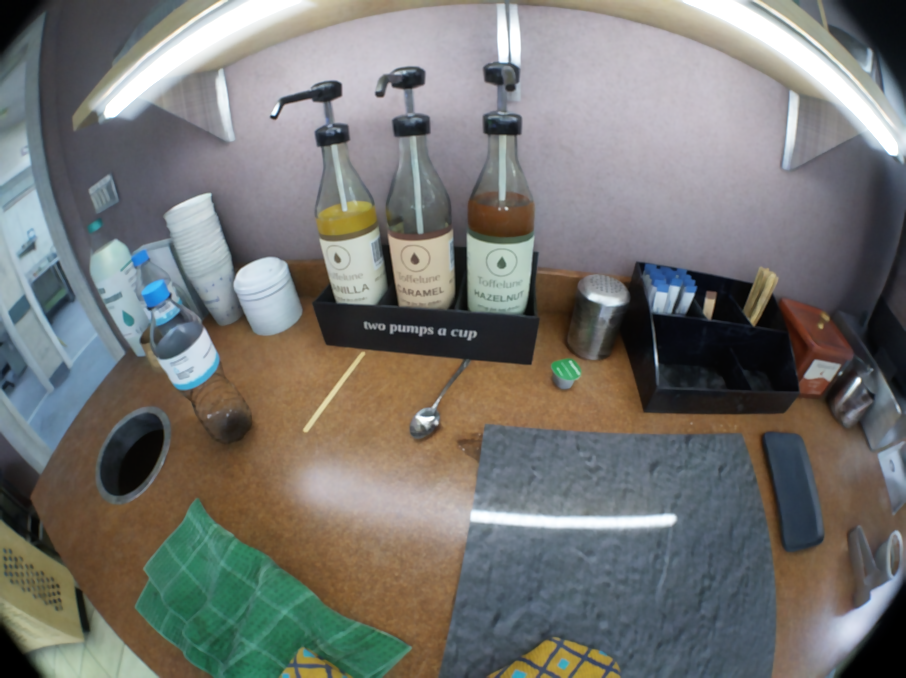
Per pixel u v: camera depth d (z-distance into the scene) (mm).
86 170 437
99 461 277
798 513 174
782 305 312
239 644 144
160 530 228
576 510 256
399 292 401
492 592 208
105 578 155
